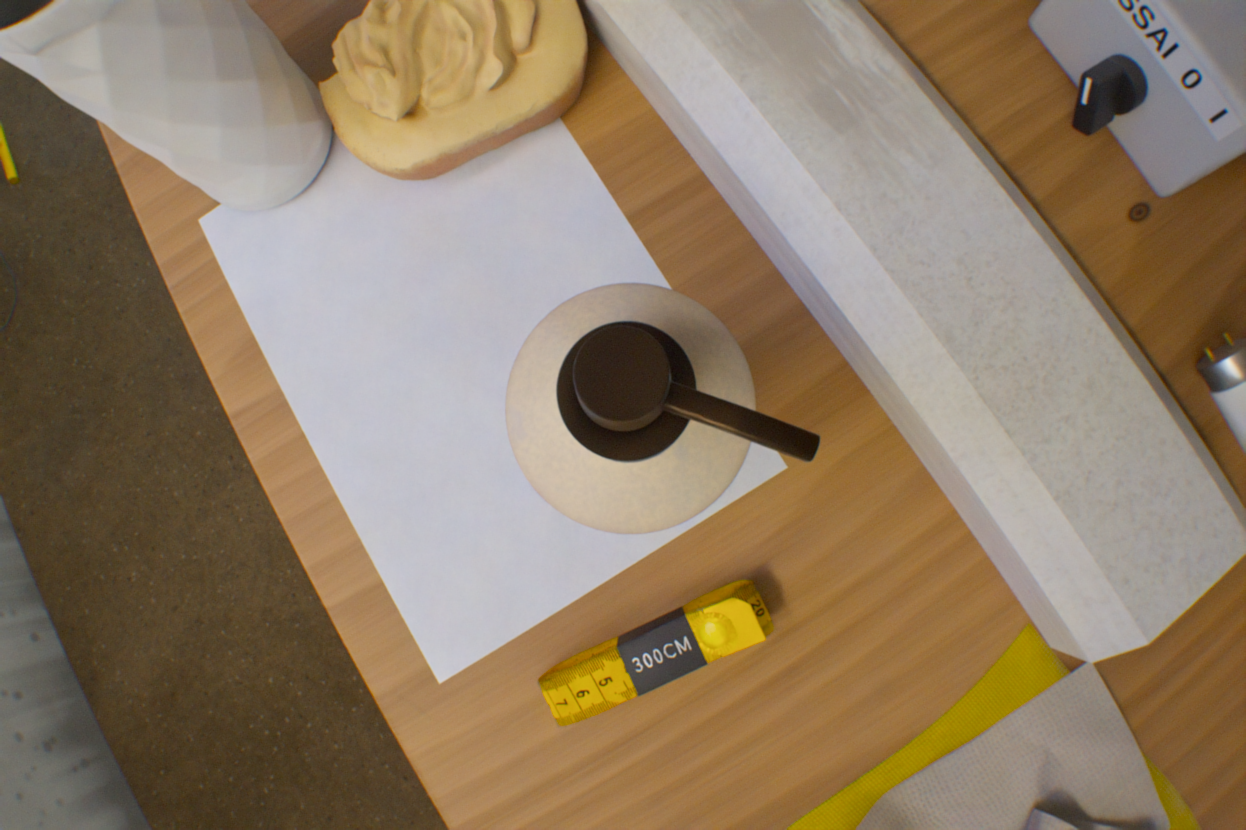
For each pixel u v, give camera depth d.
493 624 0.297
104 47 0.199
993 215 0.258
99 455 1.251
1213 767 0.265
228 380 0.321
